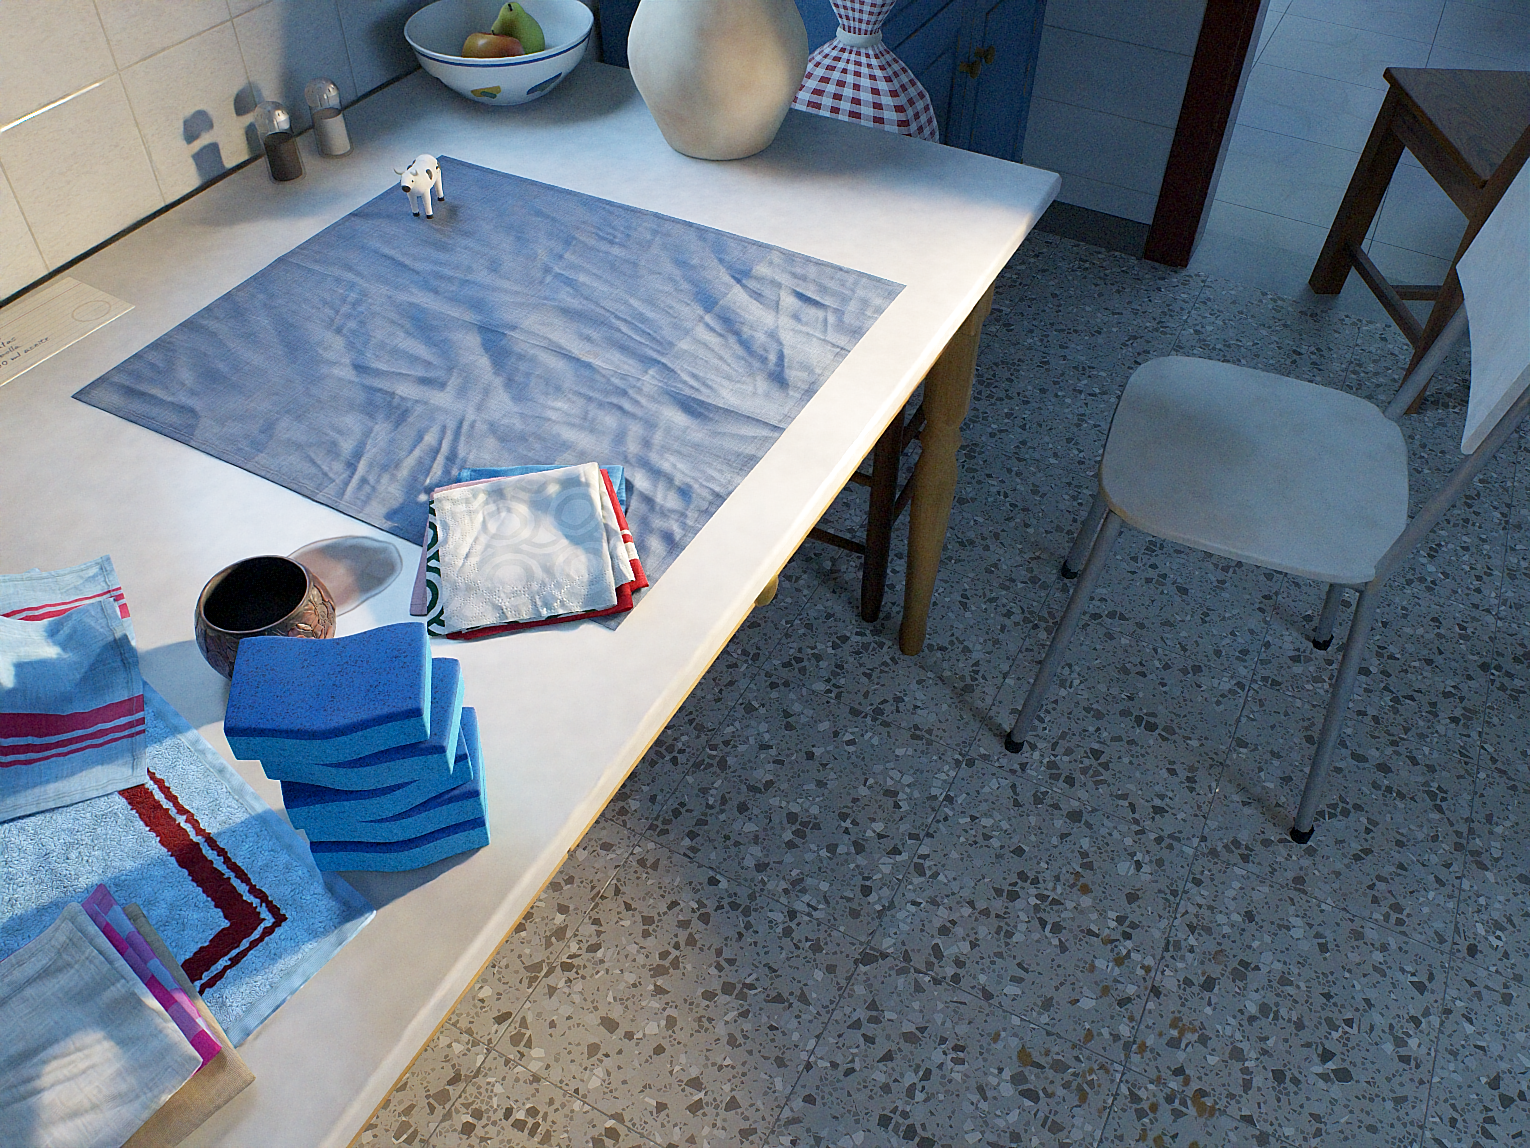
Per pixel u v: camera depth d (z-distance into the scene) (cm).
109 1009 61.2
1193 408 151.3
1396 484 141.6
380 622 83.4
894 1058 138.6
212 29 122.7
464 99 142.3
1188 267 261.3
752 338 107.7
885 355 106.3
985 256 118.3
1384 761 168.9
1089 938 149.5
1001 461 214.1
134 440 97.0
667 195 126.1
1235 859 157.6
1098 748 170.2
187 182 126.8
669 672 80.6
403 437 97.4
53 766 73.8
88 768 73.7
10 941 65.6
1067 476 211.5
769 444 97.3
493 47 134.9
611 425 98.8
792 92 127.2
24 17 104.8
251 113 131.0
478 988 143.9
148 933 65.4
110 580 85.7
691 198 125.7
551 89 140.9
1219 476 142.1
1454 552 199.3
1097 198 259.9
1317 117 316.7
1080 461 214.4
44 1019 60.8
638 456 96.1
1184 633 185.7
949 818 161.8
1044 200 127.4
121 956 63.4
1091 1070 137.7
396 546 88.7
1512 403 109.7
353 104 143.9
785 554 90.9
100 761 74.1
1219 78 231.3
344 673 62.6
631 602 84.0
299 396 101.1
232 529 89.8
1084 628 186.2
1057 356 236.9
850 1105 134.8
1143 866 156.8
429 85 145.1
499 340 107.0
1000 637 184.7
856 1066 137.9
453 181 127.7
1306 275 260.0
